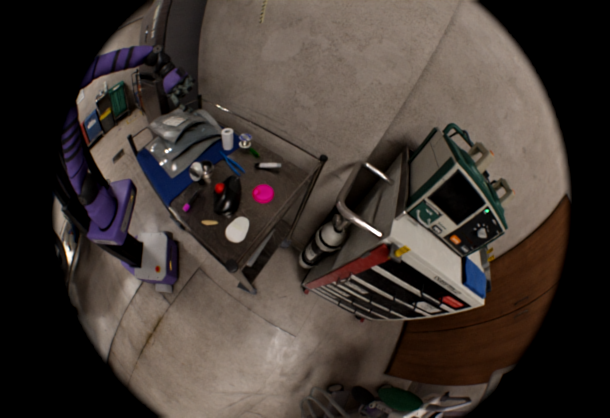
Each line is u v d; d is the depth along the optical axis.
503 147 0.303
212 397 0.381
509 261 0.424
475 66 0.204
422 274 0.367
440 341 0.609
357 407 0.548
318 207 0.839
